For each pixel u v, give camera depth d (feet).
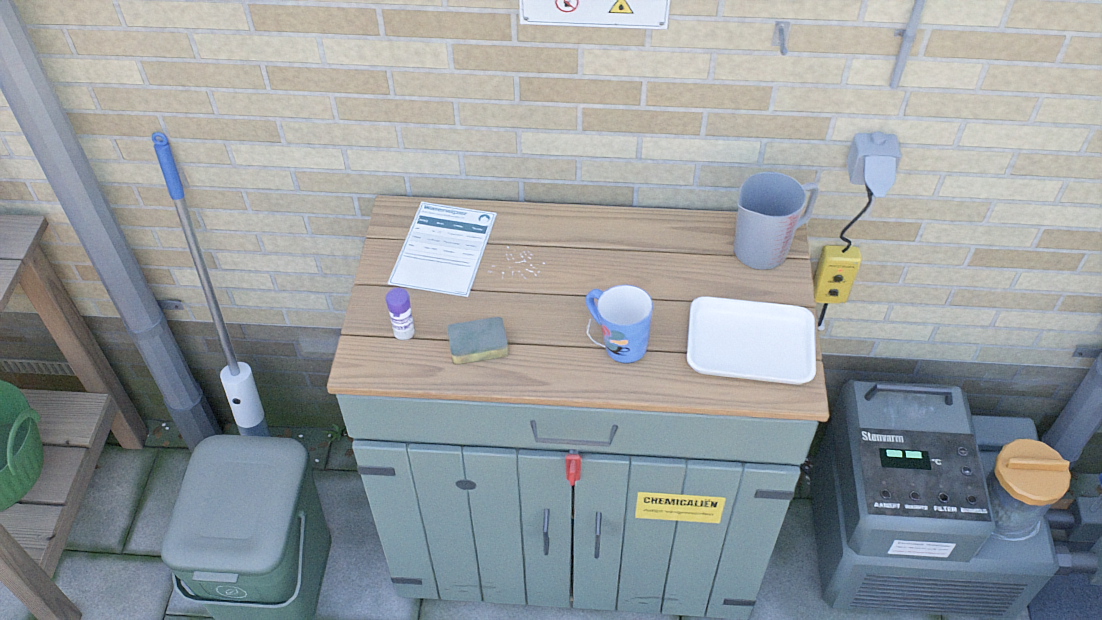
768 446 5.701
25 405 7.574
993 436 7.515
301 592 7.354
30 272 6.929
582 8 5.370
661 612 7.583
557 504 6.398
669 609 7.518
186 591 7.152
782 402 5.474
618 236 6.238
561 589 7.380
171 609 7.831
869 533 6.745
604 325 5.410
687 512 6.357
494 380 5.567
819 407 5.454
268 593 6.982
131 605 7.854
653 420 5.580
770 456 5.781
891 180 5.769
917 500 6.725
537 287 5.983
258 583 6.812
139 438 8.638
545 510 6.442
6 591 7.923
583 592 7.393
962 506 6.708
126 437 8.572
